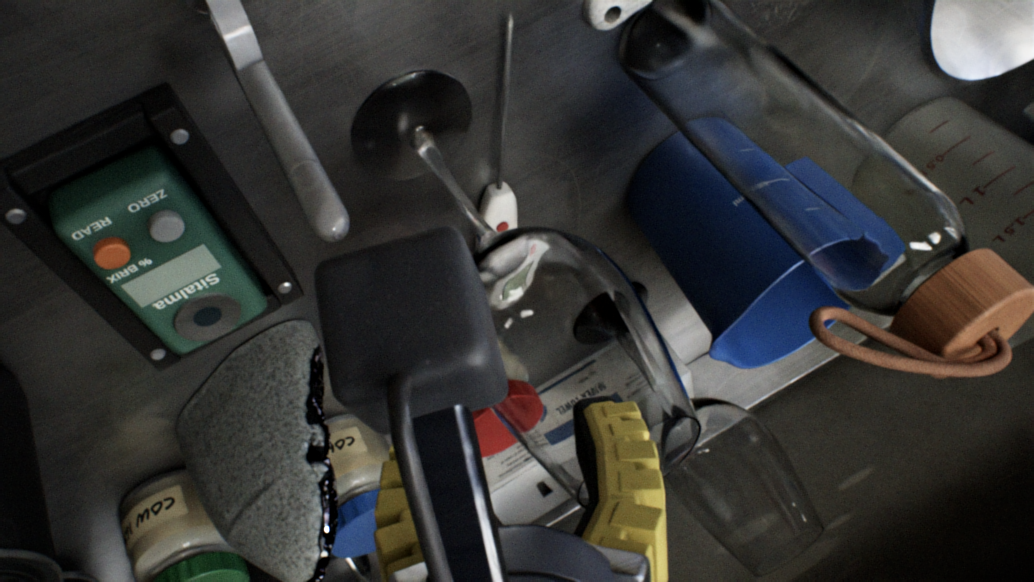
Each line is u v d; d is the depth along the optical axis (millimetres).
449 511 140
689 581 749
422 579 199
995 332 362
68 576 573
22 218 370
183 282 418
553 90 497
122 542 611
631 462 238
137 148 390
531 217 570
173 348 449
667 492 796
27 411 442
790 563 742
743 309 505
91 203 371
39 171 367
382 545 214
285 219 470
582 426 260
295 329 524
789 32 561
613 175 580
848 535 747
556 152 536
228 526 496
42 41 344
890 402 806
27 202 370
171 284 415
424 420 136
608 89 518
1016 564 711
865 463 779
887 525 746
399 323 125
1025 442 764
